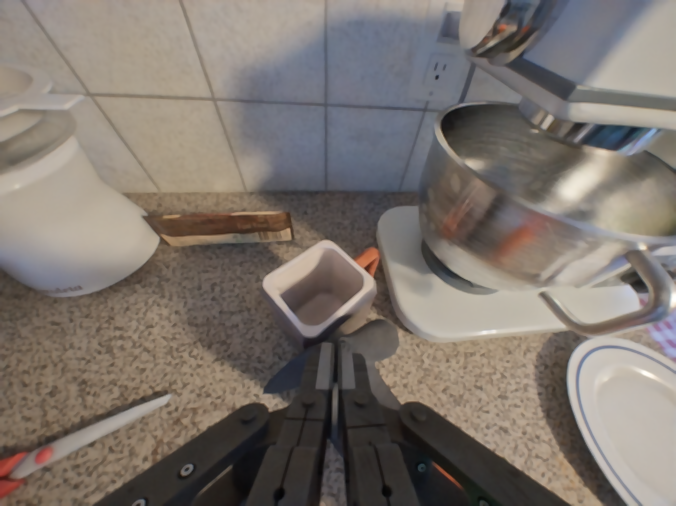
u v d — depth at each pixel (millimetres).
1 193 171
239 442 60
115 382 222
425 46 268
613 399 246
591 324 167
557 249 150
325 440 75
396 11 242
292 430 64
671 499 199
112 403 212
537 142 267
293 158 368
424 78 293
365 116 327
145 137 318
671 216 172
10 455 184
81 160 218
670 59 88
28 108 157
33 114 177
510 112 255
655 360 265
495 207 155
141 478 50
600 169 235
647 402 247
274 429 70
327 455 203
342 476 196
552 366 268
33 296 266
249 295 290
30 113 174
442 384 246
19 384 214
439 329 249
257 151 353
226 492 64
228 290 292
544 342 285
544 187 283
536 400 244
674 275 242
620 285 299
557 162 265
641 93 98
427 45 267
